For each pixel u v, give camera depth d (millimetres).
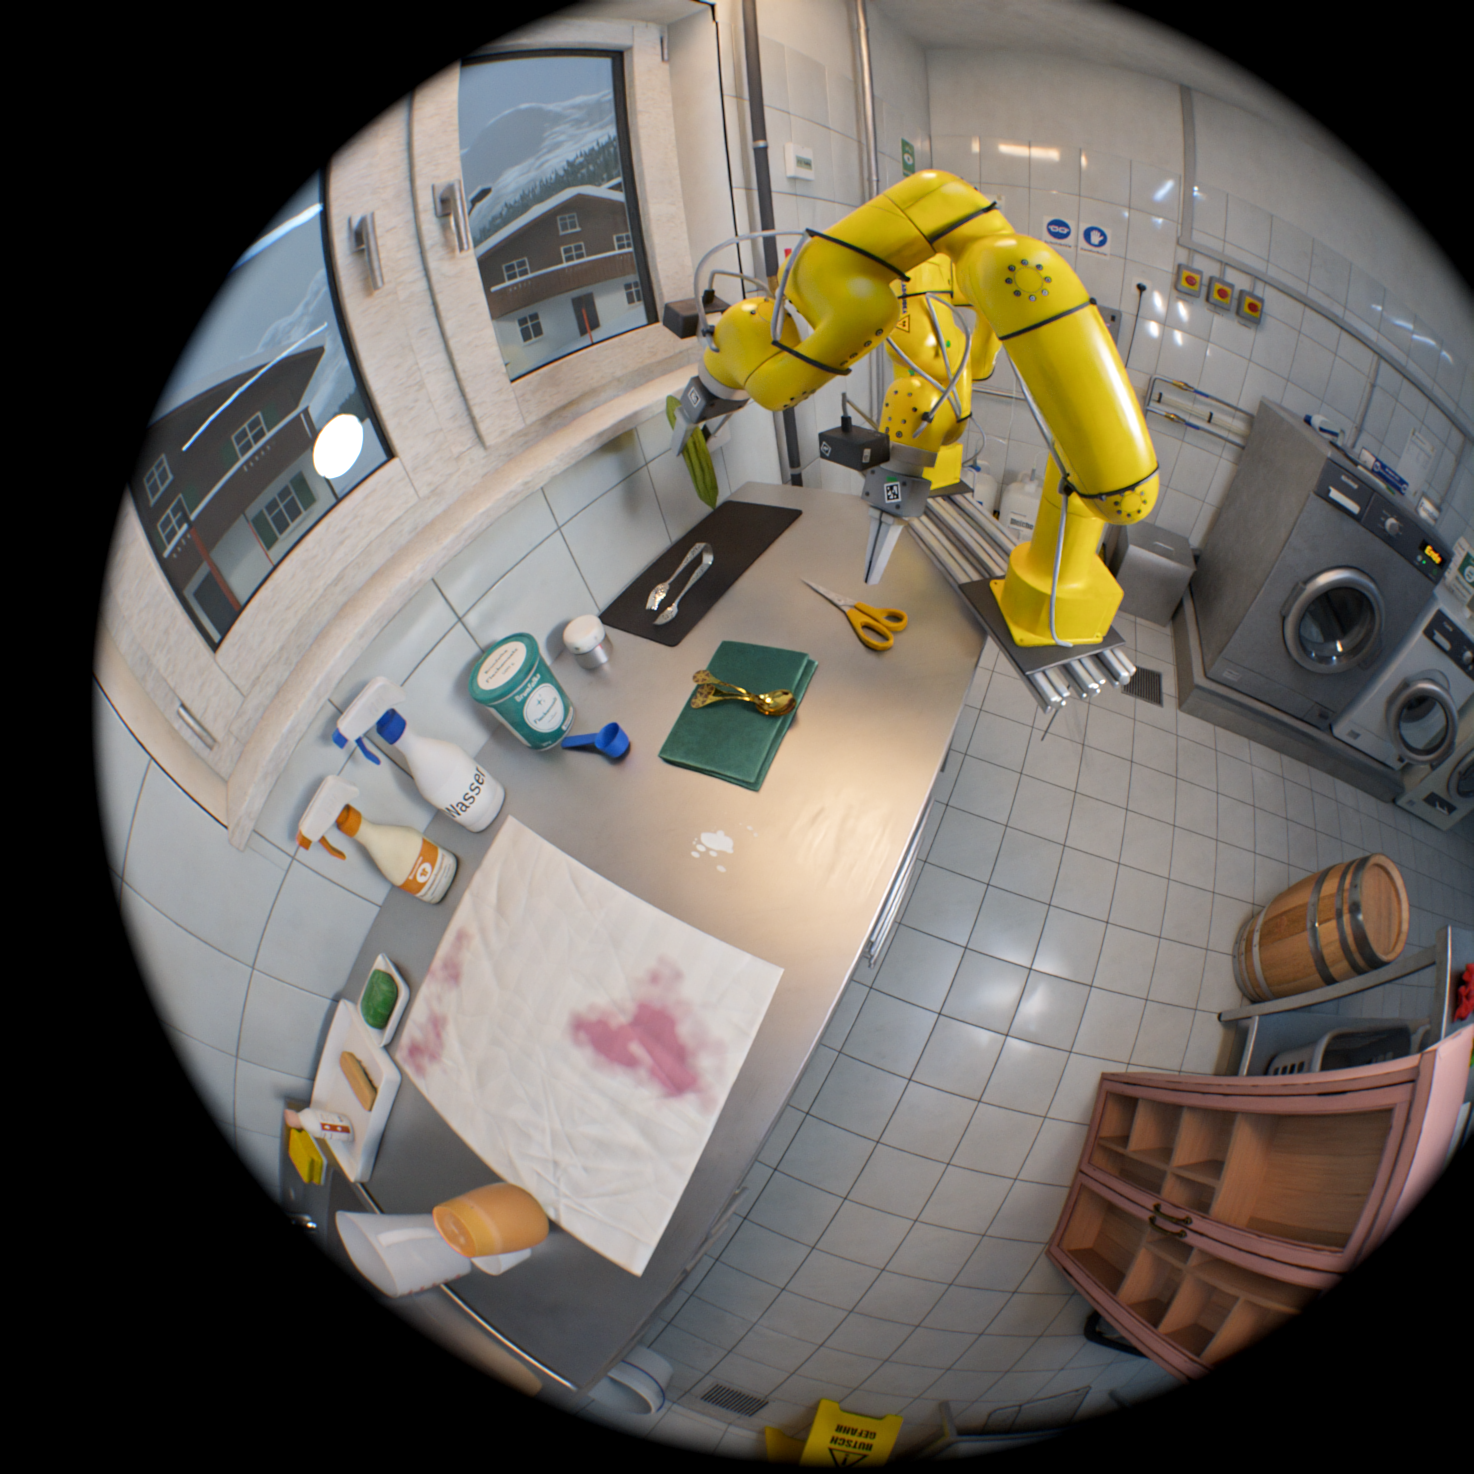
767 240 563
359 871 350
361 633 307
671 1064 318
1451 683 665
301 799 263
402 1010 297
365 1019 253
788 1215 696
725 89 245
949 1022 1035
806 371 337
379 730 311
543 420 552
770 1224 674
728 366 355
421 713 433
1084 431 275
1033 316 215
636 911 409
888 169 758
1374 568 751
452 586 432
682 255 573
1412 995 567
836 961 381
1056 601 499
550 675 506
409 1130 199
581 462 551
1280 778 1347
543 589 578
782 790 490
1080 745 1527
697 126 326
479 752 535
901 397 439
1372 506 638
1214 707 1471
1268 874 1132
